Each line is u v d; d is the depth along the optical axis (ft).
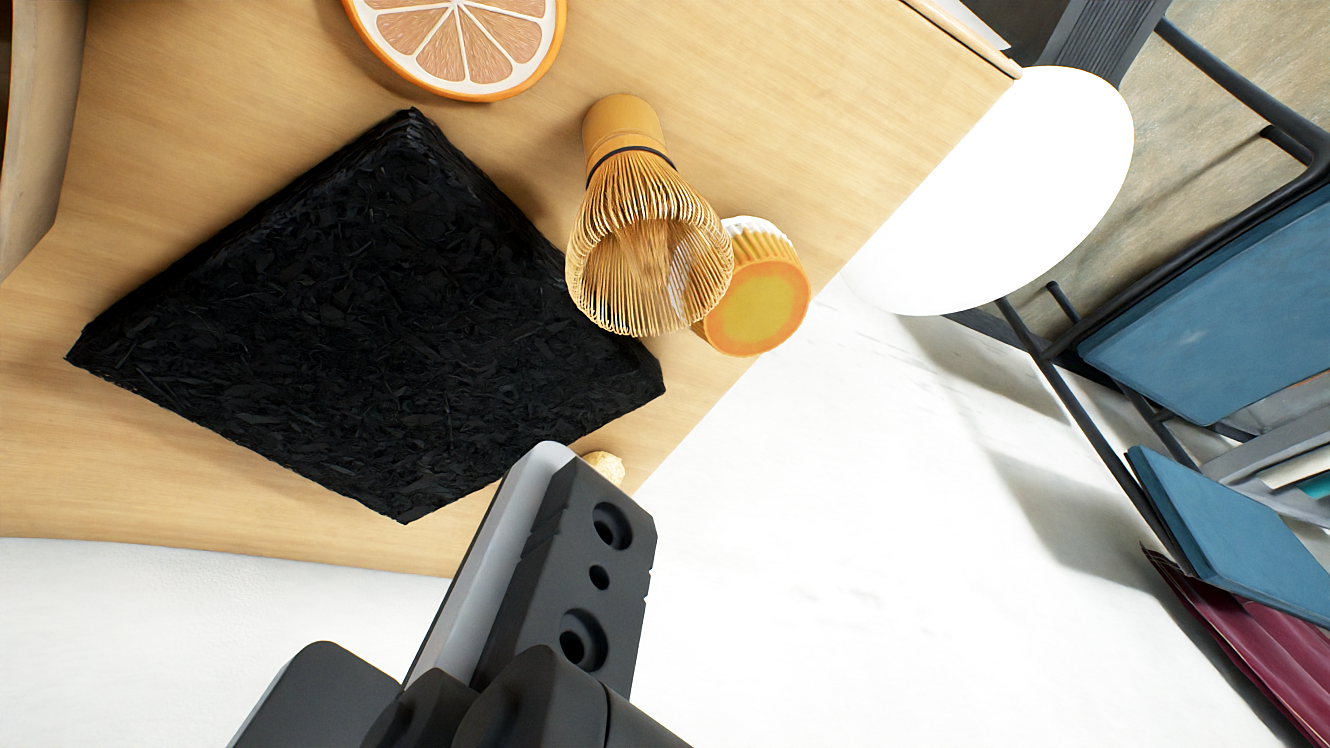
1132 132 2.415
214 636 1.541
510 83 0.950
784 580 2.541
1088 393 5.837
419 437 1.324
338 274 1.045
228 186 1.028
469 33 0.901
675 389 1.470
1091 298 5.889
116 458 1.382
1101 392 6.033
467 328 1.151
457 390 1.247
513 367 1.231
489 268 1.074
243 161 1.005
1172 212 5.350
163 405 1.183
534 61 0.935
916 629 2.746
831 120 1.083
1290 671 3.764
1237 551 3.487
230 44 0.901
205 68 0.917
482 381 1.240
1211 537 3.404
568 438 1.389
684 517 2.484
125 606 1.506
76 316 1.150
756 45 0.986
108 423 1.317
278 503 1.548
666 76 0.998
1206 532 3.405
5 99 0.919
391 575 1.812
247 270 1.021
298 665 0.411
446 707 0.196
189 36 0.891
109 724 1.391
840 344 4.086
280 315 1.082
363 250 1.022
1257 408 6.424
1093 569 3.830
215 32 0.891
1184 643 3.787
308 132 0.987
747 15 0.957
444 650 0.231
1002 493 3.879
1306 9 4.427
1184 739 3.200
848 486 3.152
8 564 1.479
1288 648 4.056
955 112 1.105
